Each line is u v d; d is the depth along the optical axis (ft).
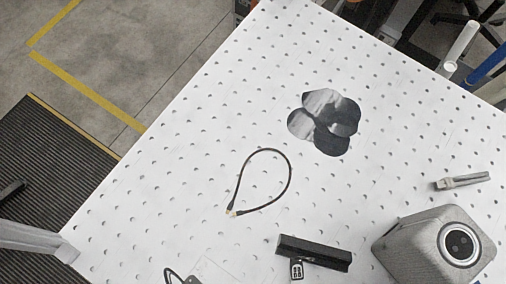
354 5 7.174
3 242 2.119
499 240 3.045
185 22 6.881
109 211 3.005
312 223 3.036
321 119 3.331
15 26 6.721
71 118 6.146
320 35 3.666
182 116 3.312
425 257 2.276
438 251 2.247
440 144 3.319
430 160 3.286
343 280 2.894
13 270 5.298
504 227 3.124
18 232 2.195
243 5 5.818
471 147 3.321
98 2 6.967
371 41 3.667
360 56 3.601
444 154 3.287
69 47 6.609
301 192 3.120
